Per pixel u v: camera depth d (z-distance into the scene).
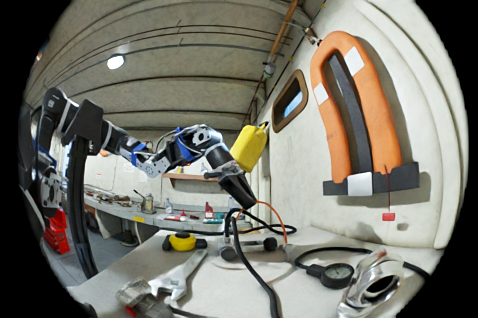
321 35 0.405
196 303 0.104
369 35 0.190
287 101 0.895
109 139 0.347
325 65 0.427
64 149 1.497
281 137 0.864
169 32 0.639
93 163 1.717
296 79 0.677
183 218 1.349
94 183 1.633
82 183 0.218
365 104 0.231
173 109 1.655
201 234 0.407
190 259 0.226
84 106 0.214
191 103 1.554
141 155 0.396
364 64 0.208
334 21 0.304
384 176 0.179
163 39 0.682
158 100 1.422
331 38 0.294
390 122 0.171
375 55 0.200
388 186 0.162
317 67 0.403
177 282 0.135
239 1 0.452
